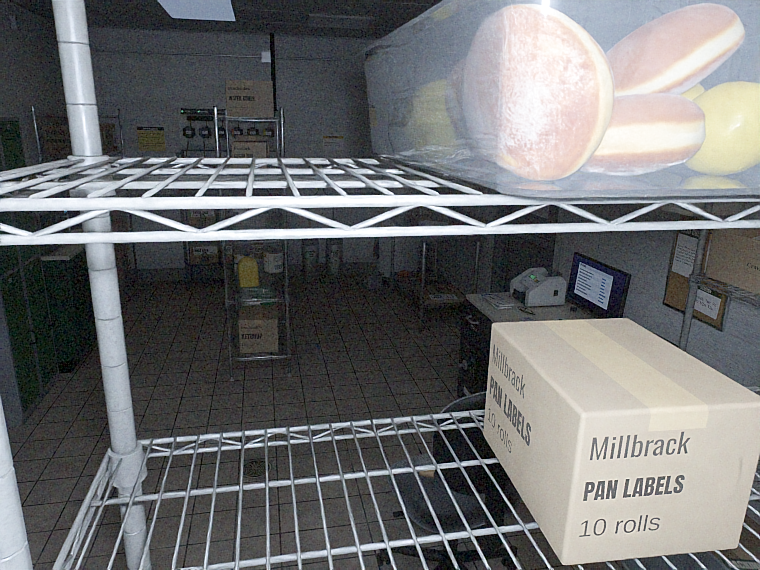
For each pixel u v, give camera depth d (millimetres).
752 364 2298
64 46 481
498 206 4684
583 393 446
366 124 6525
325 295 6117
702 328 2554
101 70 5844
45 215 3859
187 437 633
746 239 1721
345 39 6219
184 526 2623
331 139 6473
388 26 5459
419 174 420
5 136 3345
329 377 4166
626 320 614
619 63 384
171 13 4937
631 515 448
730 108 357
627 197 322
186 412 3637
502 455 580
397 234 302
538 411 490
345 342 4829
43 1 4571
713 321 2474
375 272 6484
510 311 3384
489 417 616
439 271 6385
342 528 2627
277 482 560
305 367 4328
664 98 335
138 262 6459
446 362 4461
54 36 5457
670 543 462
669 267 2723
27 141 4724
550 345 541
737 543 473
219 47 5997
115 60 5844
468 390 3673
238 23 5421
